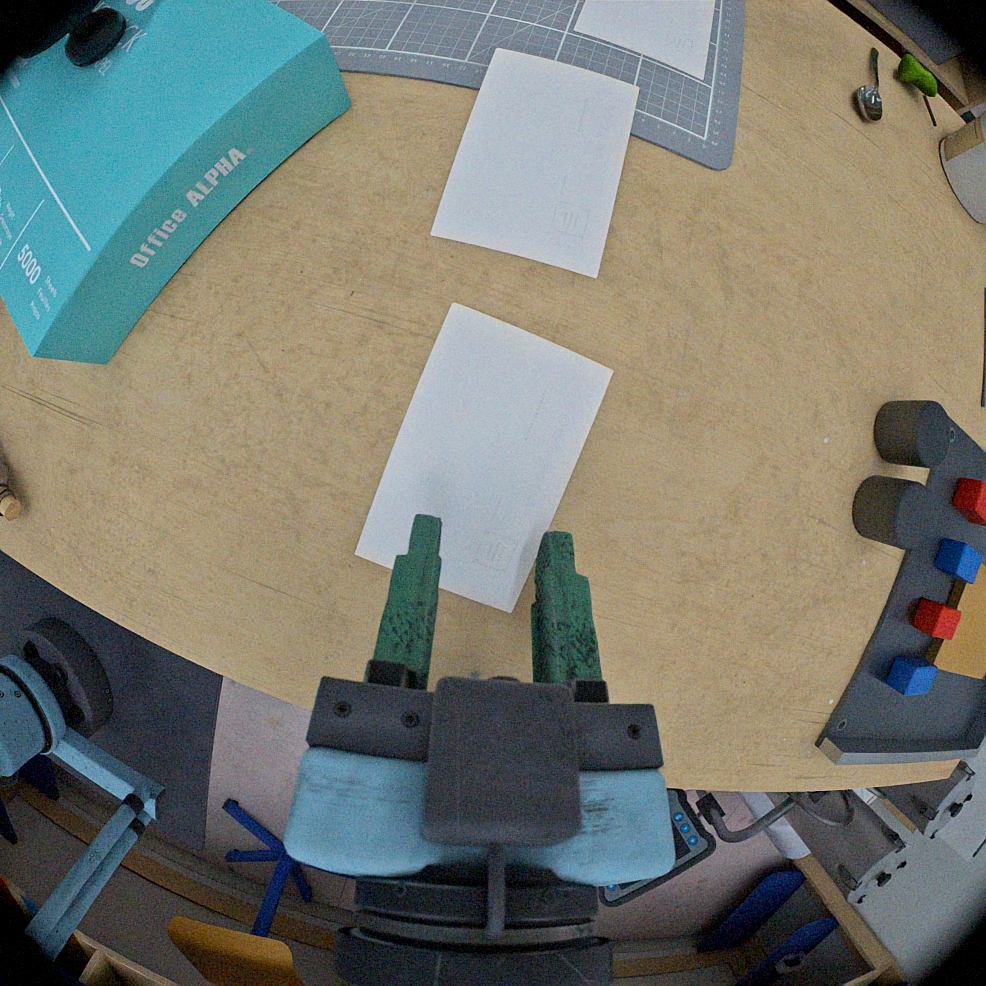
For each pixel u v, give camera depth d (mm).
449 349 218
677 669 253
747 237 217
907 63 171
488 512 231
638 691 253
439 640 240
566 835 73
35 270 138
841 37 190
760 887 1208
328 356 215
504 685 97
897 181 213
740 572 246
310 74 151
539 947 65
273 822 1156
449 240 210
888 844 463
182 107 132
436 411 222
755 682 259
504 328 218
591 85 195
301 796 86
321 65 149
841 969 810
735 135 206
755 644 254
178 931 644
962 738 297
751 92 201
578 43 190
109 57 117
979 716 292
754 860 1329
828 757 255
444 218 207
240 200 196
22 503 212
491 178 205
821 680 265
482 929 66
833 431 237
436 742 84
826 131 206
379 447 224
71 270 141
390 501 227
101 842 240
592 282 217
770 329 226
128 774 337
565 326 220
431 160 202
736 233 217
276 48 130
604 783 99
